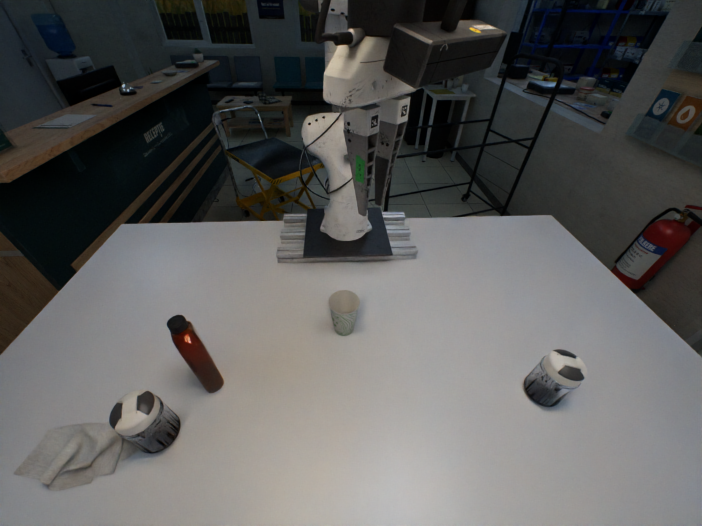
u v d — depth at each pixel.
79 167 1.233
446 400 0.647
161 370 0.688
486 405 0.640
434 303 0.856
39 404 0.626
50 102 3.461
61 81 1.587
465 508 0.508
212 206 2.852
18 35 3.123
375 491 0.524
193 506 0.504
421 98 3.763
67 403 0.628
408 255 0.993
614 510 0.510
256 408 0.627
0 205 1.068
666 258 1.333
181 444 0.574
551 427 0.609
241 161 2.153
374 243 0.991
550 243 1.084
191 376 0.678
